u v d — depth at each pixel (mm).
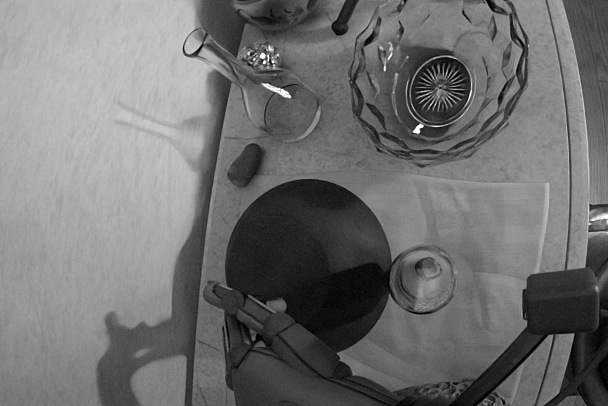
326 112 308
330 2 326
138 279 295
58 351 210
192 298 367
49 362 200
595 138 736
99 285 254
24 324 185
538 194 206
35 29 176
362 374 251
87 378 233
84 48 220
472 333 215
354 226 247
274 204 267
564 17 204
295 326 146
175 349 340
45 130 201
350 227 246
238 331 157
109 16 234
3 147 170
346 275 230
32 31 174
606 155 712
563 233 193
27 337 185
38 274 200
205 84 362
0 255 171
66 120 216
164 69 304
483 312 214
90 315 243
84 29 215
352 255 235
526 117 218
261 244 259
